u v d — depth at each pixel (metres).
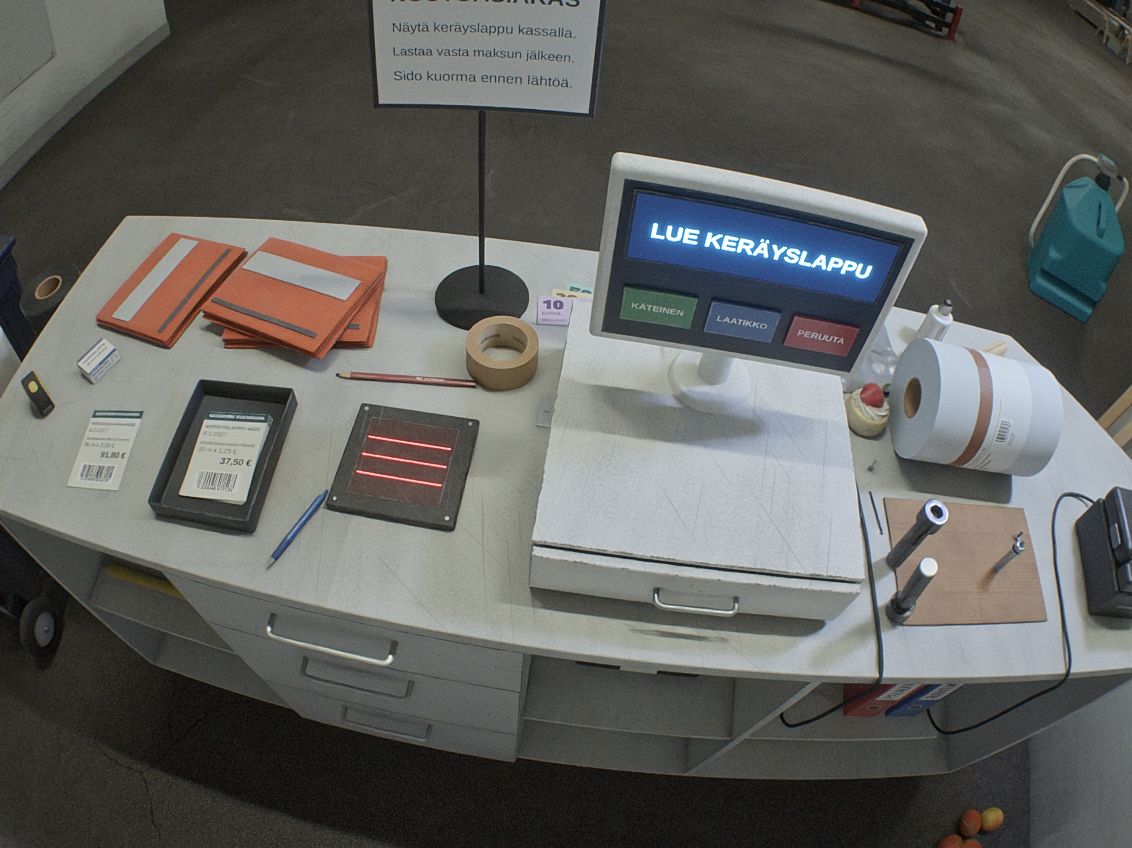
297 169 3.216
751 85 4.123
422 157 3.296
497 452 1.007
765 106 3.940
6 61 2.853
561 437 0.896
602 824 1.584
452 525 0.919
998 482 1.023
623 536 0.815
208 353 1.090
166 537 0.881
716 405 0.927
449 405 1.053
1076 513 0.989
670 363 0.983
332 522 0.921
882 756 1.542
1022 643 0.842
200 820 1.470
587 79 0.858
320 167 3.227
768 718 1.074
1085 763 1.349
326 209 3.010
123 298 1.131
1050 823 1.395
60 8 3.171
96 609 1.312
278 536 0.901
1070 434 1.102
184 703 1.672
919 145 3.921
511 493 0.968
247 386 1.013
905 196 3.466
